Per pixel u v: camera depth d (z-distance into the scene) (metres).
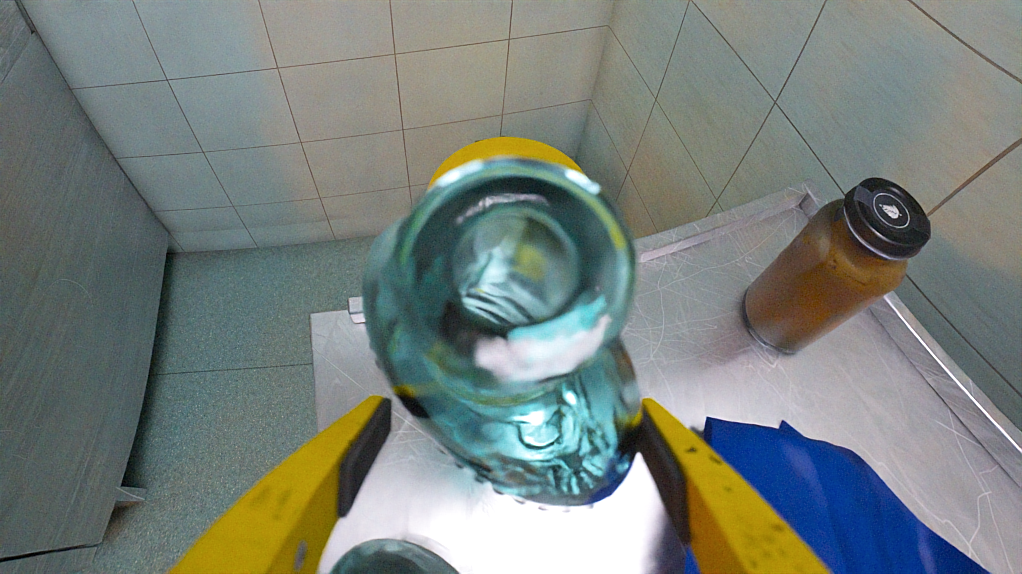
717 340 0.281
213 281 1.076
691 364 0.270
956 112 0.304
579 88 1.037
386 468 0.226
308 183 1.042
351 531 0.203
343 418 0.083
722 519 0.052
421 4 0.829
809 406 0.242
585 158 1.124
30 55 0.667
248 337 0.974
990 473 0.222
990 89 0.281
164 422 0.809
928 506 0.212
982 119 0.287
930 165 0.325
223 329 0.982
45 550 0.547
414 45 0.876
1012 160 0.272
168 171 0.941
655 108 0.800
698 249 0.339
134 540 0.685
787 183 0.501
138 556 0.673
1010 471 0.221
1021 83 0.264
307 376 0.917
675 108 0.740
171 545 0.681
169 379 0.874
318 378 0.266
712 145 0.649
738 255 0.331
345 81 0.892
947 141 0.312
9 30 0.611
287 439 0.808
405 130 1.000
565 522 0.206
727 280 0.316
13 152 0.593
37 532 0.537
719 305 0.301
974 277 0.297
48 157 0.672
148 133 0.870
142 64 0.778
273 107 0.893
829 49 0.436
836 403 0.243
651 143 0.821
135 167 0.917
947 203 0.312
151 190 0.967
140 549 0.678
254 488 0.057
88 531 0.607
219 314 1.010
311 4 0.784
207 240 1.111
